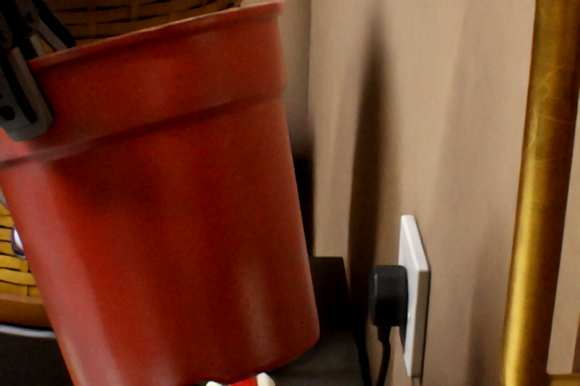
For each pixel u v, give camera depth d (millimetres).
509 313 435
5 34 544
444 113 857
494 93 699
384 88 1175
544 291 428
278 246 608
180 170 575
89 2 982
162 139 571
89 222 578
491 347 700
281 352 606
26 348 1087
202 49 573
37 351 1087
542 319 432
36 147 574
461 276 792
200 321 585
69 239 584
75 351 608
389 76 1140
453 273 820
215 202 583
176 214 577
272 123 612
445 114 853
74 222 580
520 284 428
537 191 414
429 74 920
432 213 904
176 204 576
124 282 581
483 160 728
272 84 608
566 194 418
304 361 1256
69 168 574
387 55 1154
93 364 601
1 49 544
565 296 549
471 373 755
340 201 1601
